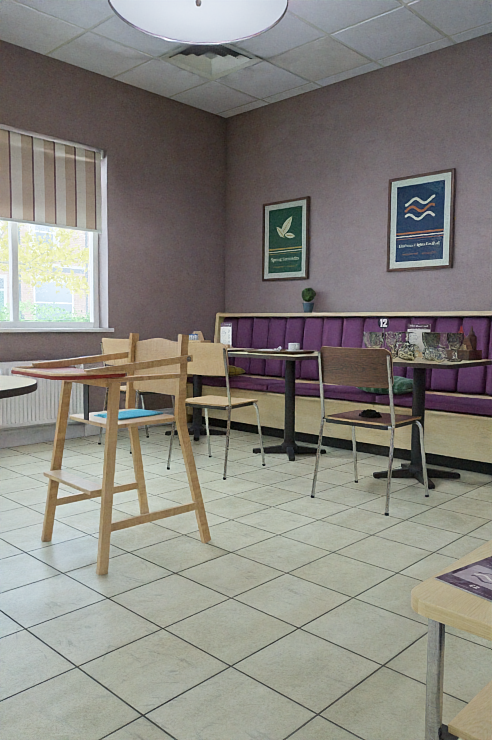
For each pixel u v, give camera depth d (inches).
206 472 153.95
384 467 160.96
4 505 124.82
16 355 184.19
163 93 215.15
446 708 59.78
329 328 204.30
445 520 117.54
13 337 183.21
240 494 134.31
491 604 44.85
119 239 208.29
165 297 223.95
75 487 93.79
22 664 66.86
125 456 171.67
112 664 67.01
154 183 217.59
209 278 239.15
